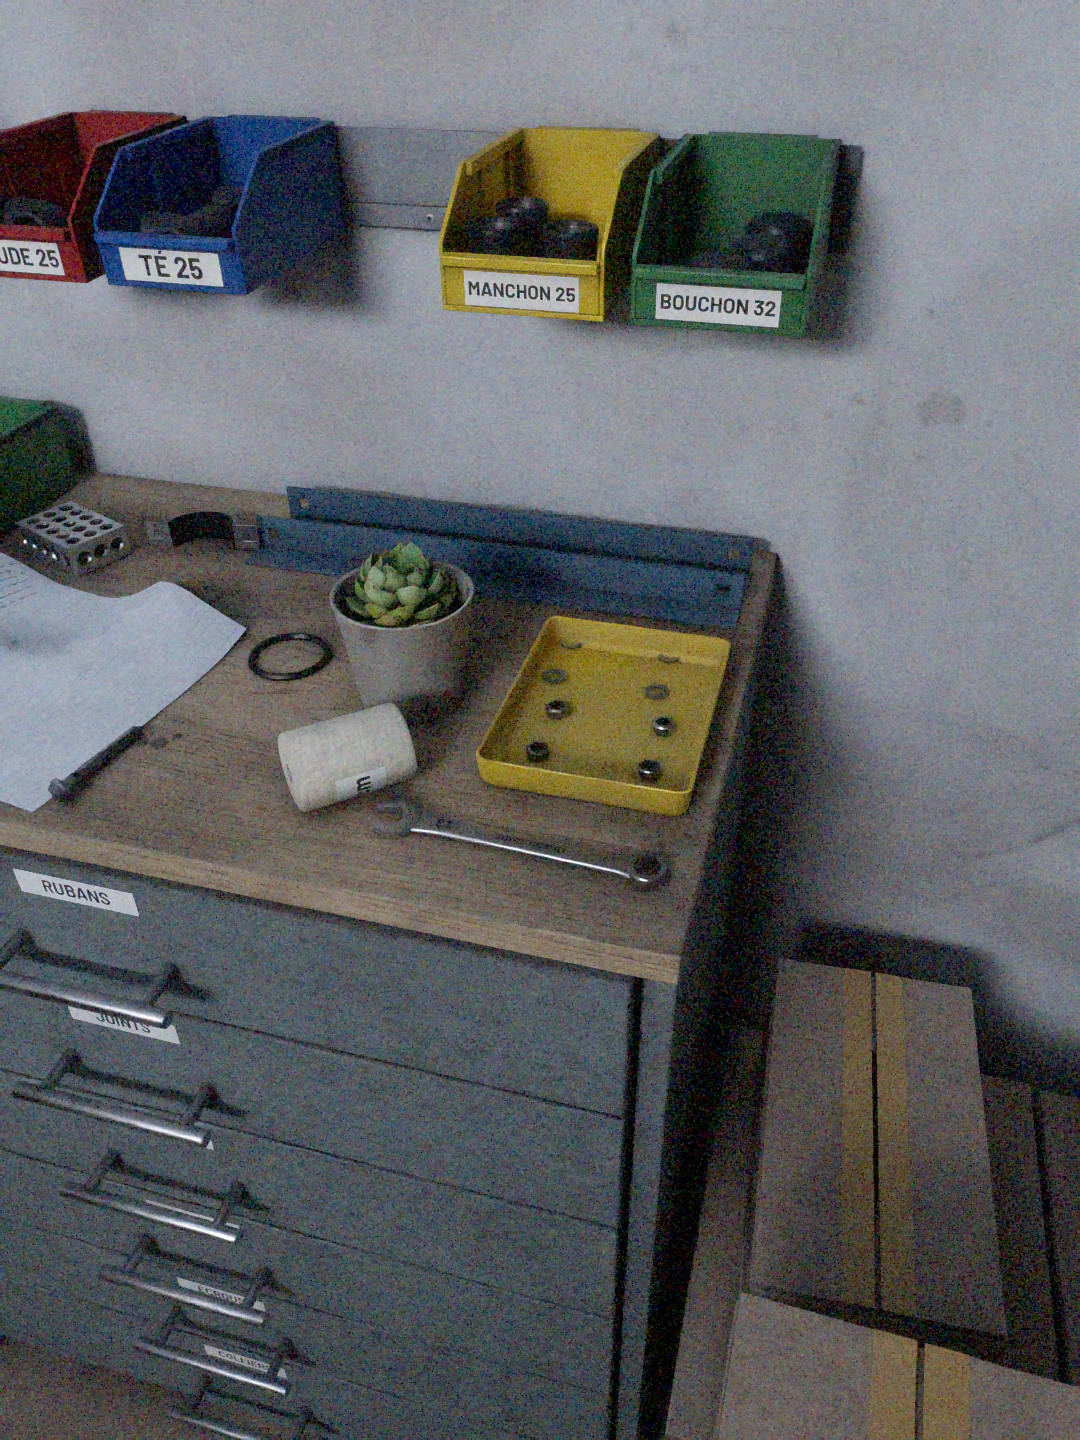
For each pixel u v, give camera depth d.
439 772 0.683
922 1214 0.805
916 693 0.953
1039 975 1.095
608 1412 0.916
